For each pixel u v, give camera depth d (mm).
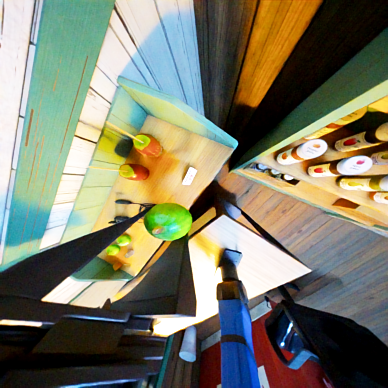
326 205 715
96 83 205
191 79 389
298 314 647
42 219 280
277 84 335
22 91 158
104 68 201
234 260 360
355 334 591
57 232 346
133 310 76
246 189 1061
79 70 177
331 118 156
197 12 260
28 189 220
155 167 353
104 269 458
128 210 408
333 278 1086
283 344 697
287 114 433
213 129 256
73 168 265
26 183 212
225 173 1066
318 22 206
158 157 345
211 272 398
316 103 225
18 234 257
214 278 390
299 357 541
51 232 329
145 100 248
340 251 1023
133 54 220
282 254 337
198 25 281
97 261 475
